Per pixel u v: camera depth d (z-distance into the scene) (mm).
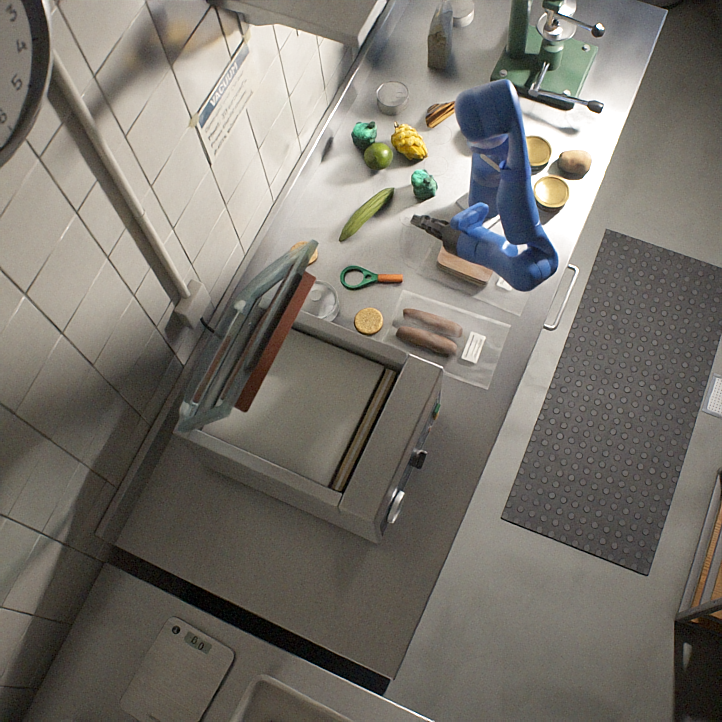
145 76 1421
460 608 2687
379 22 2341
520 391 2926
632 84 2316
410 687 2613
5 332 1329
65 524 1755
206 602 2752
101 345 1625
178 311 1853
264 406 1817
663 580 2667
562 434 2856
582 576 2692
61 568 1810
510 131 1513
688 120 3264
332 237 2213
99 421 1731
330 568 1915
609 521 2742
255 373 1481
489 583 2707
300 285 1533
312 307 2066
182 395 2018
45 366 1471
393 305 2132
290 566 1923
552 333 2992
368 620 1868
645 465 2797
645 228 3111
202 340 2038
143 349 1799
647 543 2707
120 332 1676
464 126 1497
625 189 3174
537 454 2839
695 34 3410
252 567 1928
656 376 2902
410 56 2403
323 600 1891
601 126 2274
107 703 1844
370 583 1896
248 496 1987
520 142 1516
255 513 1972
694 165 3190
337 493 1700
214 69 1627
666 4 3432
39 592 1754
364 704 1806
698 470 2782
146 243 1640
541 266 1641
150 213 1612
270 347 1497
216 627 1887
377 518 1704
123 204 1511
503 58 2343
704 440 2816
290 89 1990
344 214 2234
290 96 2006
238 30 1654
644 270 3046
